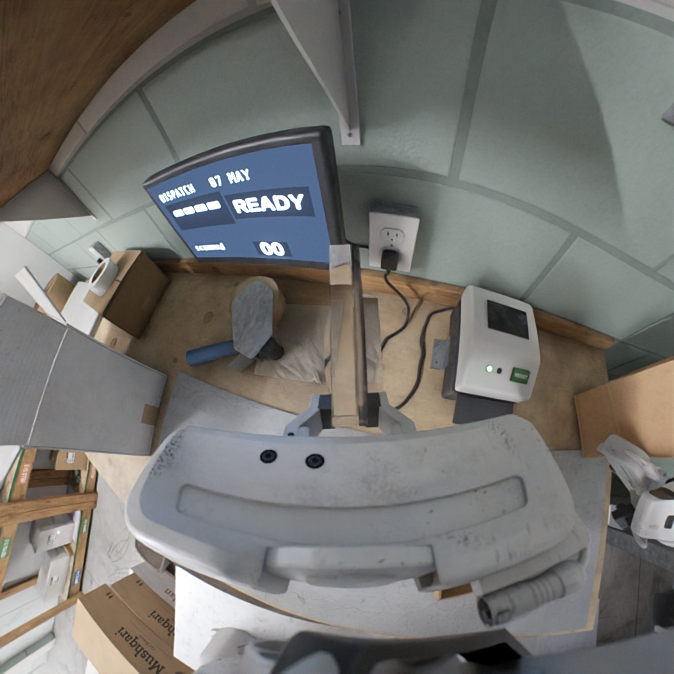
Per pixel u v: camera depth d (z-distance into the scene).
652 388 0.132
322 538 0.056
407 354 0.418
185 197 0.191
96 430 0.233
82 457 0.938
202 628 0.211
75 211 0.299
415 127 0.174
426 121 0.162
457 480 0.069
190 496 0.065
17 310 0.099
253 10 0.063
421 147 0.197
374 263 0.370
